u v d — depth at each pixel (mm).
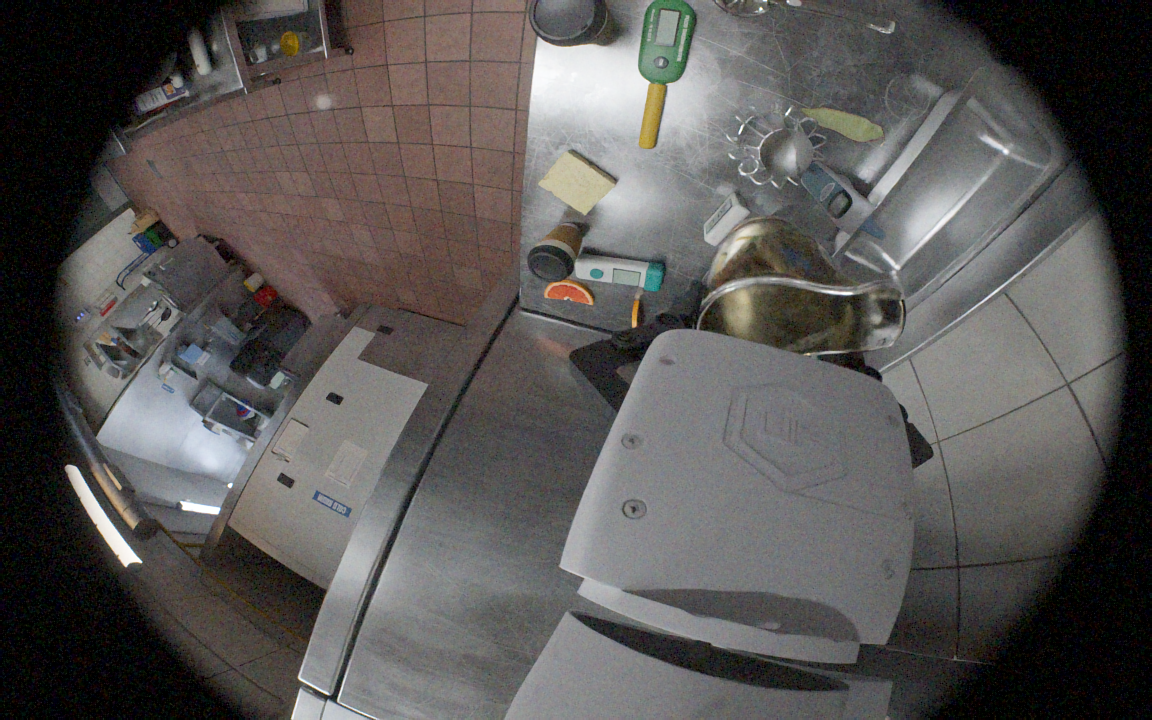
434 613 310
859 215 198
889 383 426
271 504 1276
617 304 586
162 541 762
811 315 159
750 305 190
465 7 577
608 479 72
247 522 1199
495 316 646
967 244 222
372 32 629
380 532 365
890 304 95
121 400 1144
